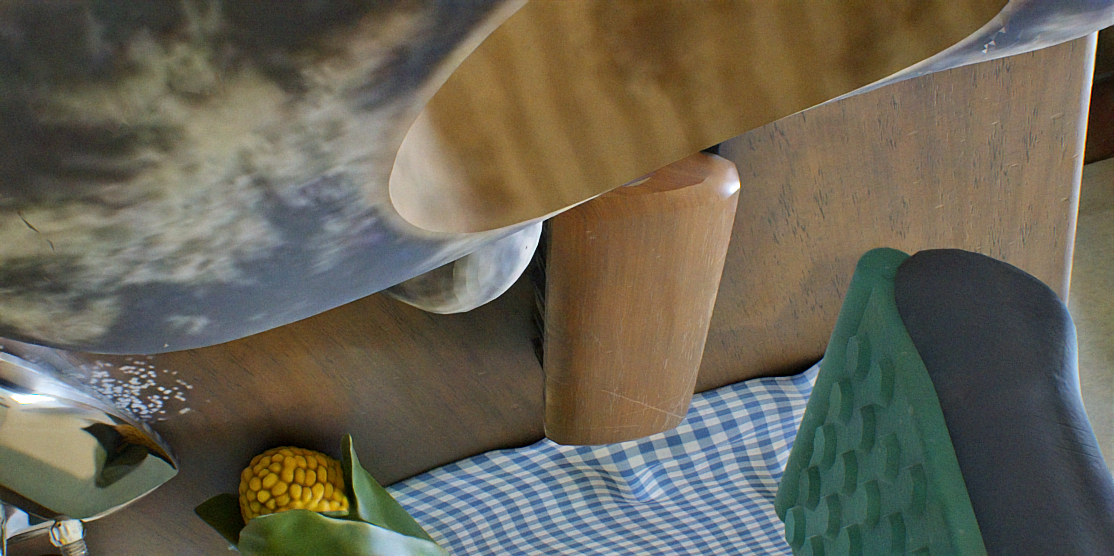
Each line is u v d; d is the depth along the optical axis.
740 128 0.172
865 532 0.105
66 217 0.141
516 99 0.170
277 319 0.165
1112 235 2.297
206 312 0.158
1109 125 2.349
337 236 0.154
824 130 0.488
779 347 0.624
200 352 0.540
